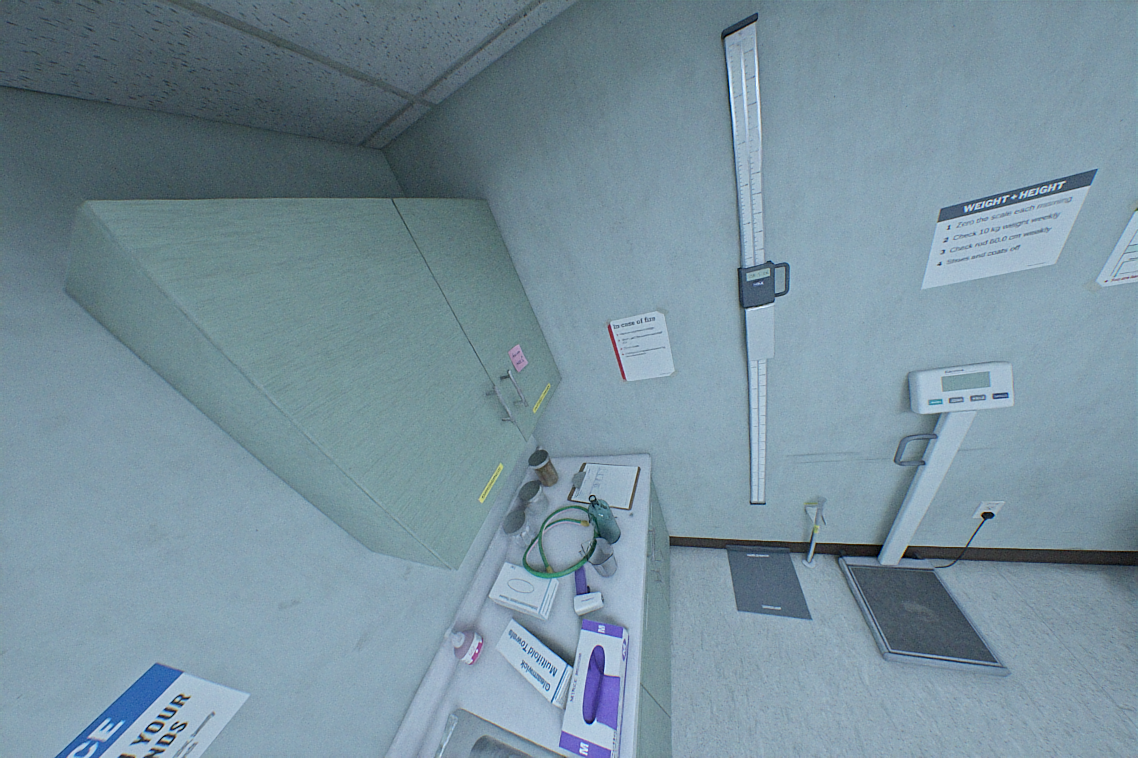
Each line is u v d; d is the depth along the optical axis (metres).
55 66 0.325
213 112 0.492
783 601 1.305
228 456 0.482
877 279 0.730
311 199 0.412
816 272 0.761
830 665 1.077
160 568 0.392
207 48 0.388
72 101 0.371
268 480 0.528
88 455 0.353
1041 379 0.744
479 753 0.653
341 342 0.427
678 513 1.543
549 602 0.869
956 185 0.589
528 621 0.859
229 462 0.482
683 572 1.575
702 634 1.308
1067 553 1.036
